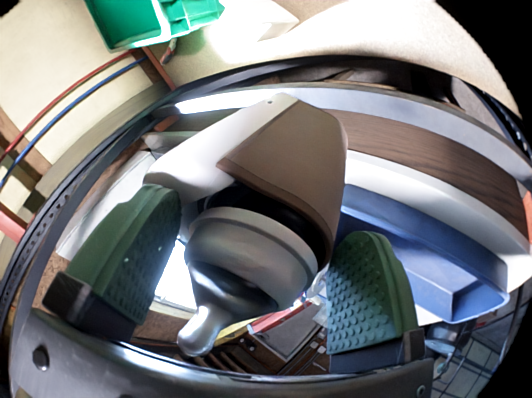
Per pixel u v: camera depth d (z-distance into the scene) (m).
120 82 0.708
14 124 0.429
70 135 0.681
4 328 0.553
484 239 0.085
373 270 0.053
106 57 0.574
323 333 2.552
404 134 0.201
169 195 0.064
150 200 0.057
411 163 0.171
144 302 0.060
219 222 0.074
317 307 3.057
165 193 0.061
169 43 0.386
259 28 0.178
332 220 0.079
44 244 0.280
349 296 0.061
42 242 0.281
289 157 0.087
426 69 0.346
